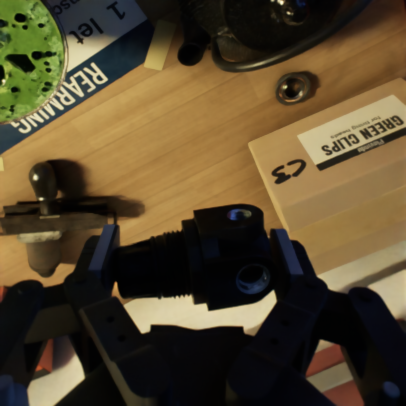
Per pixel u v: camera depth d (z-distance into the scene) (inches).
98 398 4.60
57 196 17.17
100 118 15.44
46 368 20.09
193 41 11.78
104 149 16.27
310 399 4.67
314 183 14.67
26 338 6.12
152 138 16.39
